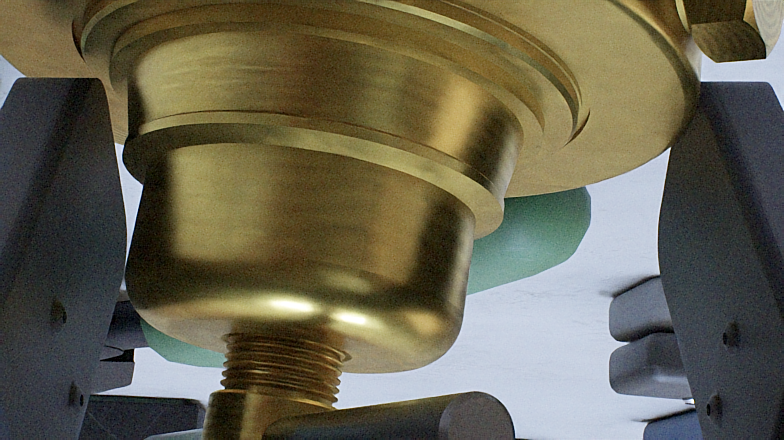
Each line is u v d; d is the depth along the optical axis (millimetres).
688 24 92
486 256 168
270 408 96
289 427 91
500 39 93
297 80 92
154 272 95
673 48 93
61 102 103
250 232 91
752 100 103
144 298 97
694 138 105
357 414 81
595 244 220
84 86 105
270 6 92
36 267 89
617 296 257
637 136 111
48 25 105
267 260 90
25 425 87
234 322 95
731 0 89
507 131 101
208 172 94
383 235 93
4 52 113
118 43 102
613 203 196
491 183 100
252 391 97
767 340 85
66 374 98
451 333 100
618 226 208
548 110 104
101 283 109
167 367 382
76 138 100
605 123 109
